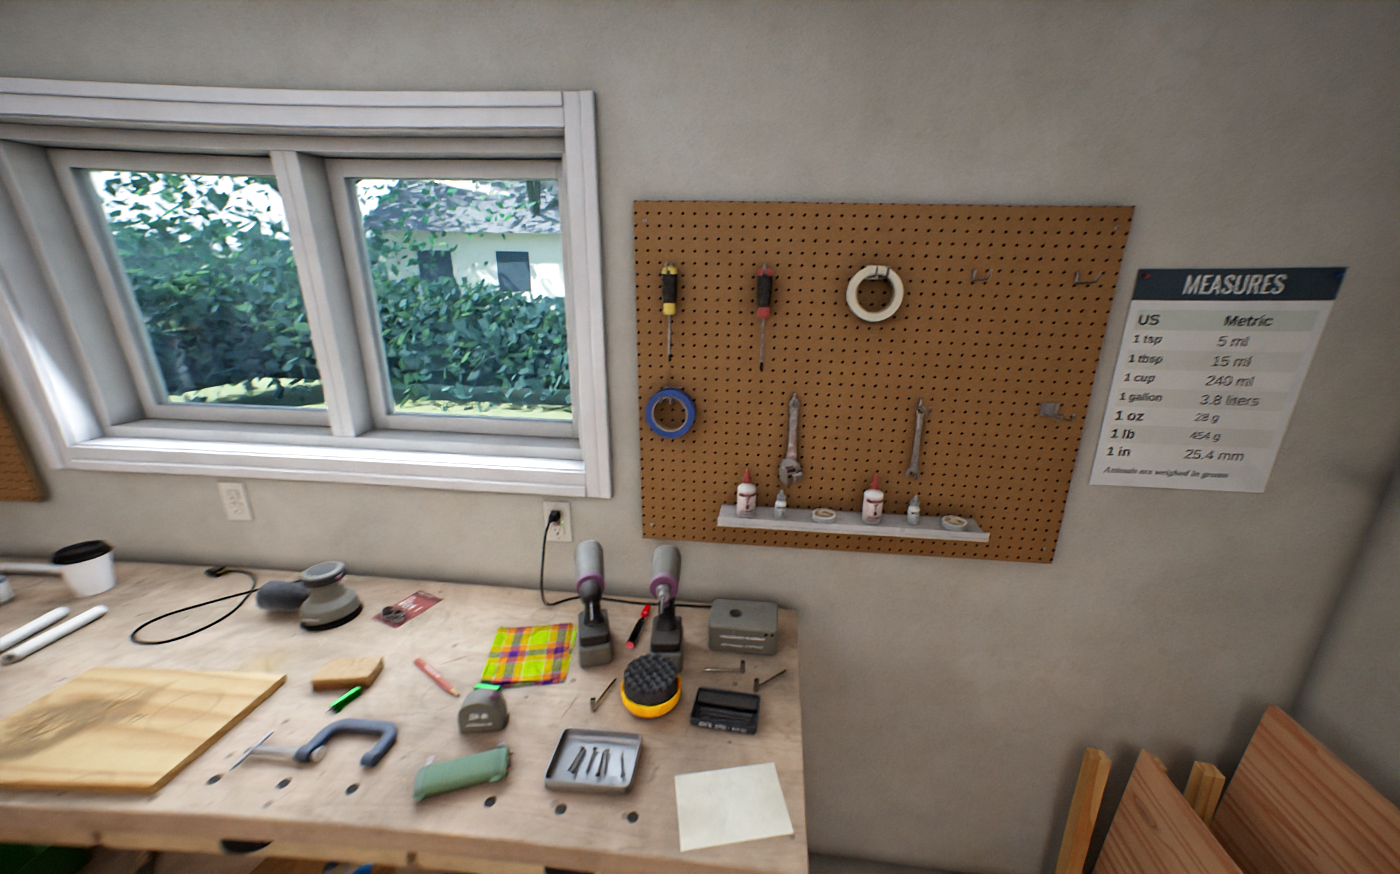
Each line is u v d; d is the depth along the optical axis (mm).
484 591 1449
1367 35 964
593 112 1103
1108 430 1202
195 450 1462
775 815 877
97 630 1297
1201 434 1185
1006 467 1229
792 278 1153
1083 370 1149
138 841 1000
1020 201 1086
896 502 1282
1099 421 1201
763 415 1251
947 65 1029
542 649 1233
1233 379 1145
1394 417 1141
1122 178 1057
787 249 1137
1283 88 994
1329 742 1285
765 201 1135
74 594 1430
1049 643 1380
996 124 1050
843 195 1116
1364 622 1218
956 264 1112
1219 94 1004
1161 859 1231
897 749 1530
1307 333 1106
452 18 1091
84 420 1506
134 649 1235
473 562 1484
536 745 996
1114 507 1256
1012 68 1021
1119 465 1223
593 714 1065
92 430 1523
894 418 1222
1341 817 1118
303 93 1146
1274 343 1117
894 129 1070
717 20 1045
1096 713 1428
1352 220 1044
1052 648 1383
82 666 1190
